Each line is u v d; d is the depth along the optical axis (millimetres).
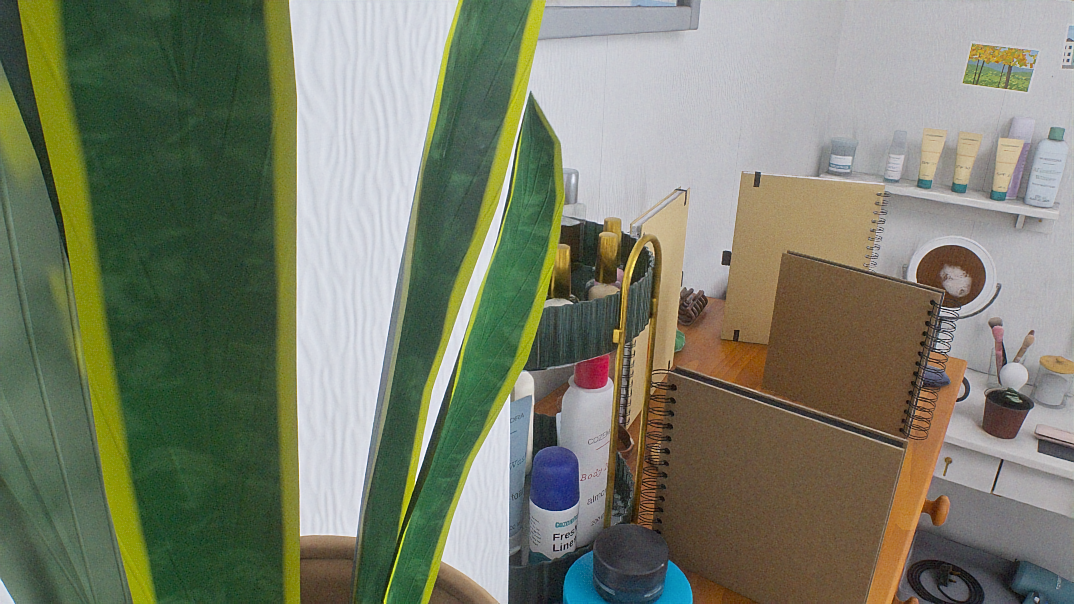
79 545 153
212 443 144
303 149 298
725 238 1486
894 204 1913
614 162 1026
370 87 320
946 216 1863
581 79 907
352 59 308
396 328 200
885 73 1841
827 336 929
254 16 112
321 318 328
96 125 119
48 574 146
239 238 127
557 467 604
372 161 331
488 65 220
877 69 1848
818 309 928
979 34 1704
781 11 1456
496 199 230
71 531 151
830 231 1052
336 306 333
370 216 338
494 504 491
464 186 223
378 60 320
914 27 1774
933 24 1750
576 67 891
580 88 910
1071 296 1761
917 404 980
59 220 151
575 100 907
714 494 647
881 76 1848
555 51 847
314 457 344
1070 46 1614
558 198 212
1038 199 1667
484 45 217
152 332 134
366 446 372
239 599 158
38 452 142
